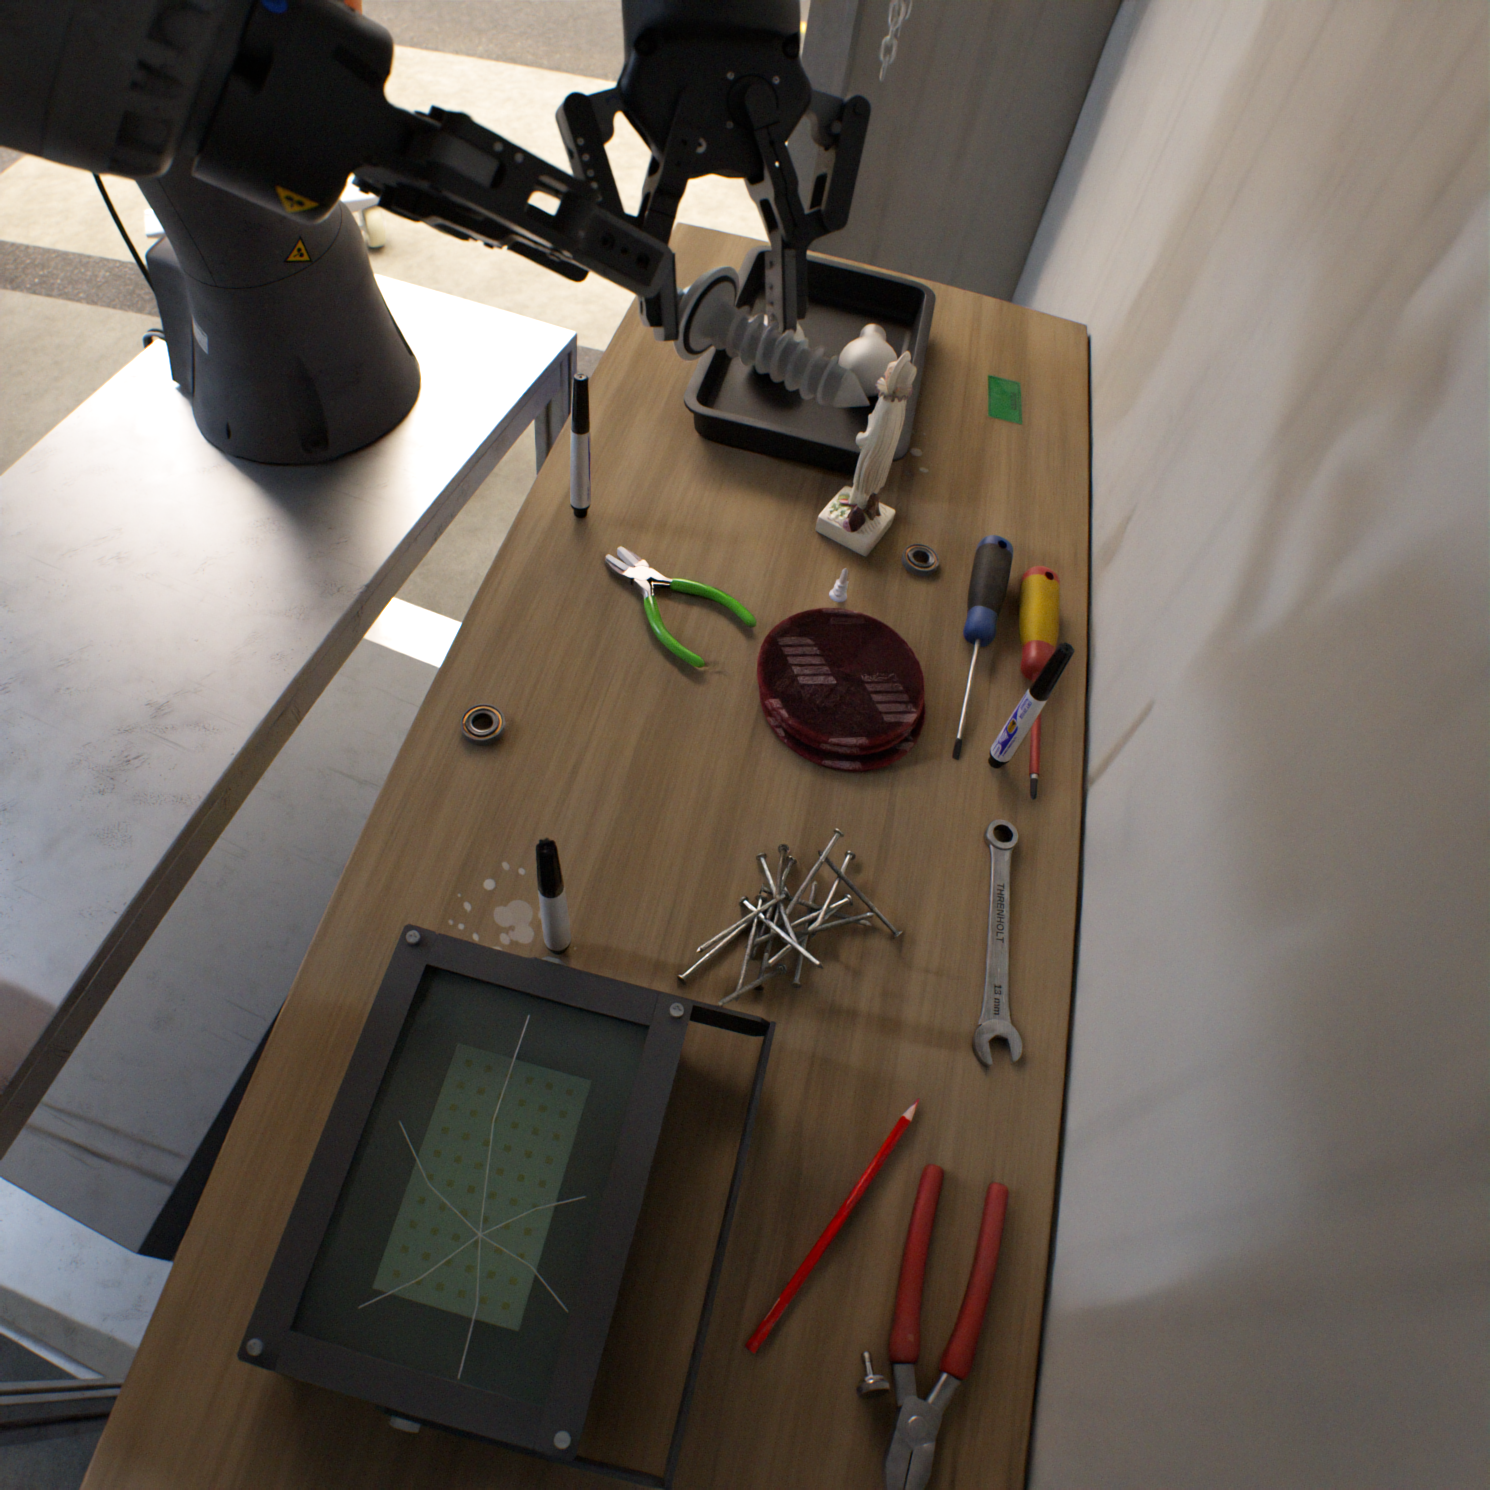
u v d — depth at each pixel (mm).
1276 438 540
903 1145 580
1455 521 358
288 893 1259
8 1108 625
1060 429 958
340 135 300
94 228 2385
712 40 373
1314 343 512
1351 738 402
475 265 2443
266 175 304
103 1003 700
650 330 958
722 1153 566
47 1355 1026
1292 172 585
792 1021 613
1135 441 817
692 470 857
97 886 696
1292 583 486
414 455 968
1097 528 877
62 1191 1029
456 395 1022
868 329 954
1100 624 804
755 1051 600
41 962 660
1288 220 578
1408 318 419
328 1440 459
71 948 669
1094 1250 510
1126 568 768
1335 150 526
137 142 280
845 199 418
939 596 815
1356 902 370
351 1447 459
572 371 1135
